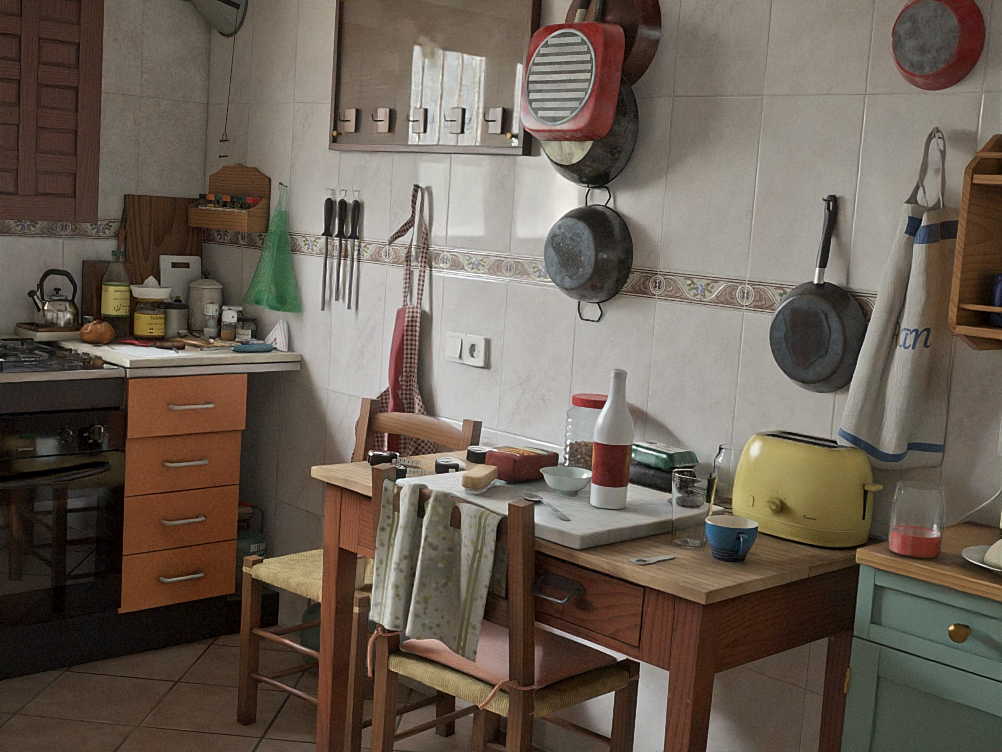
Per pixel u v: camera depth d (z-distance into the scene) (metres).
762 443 2.692
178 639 4.057
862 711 2.311
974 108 2.537
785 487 2.634
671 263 3.084
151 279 4.164
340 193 3.957
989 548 2.278
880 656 2.282
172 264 4.441
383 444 3.882
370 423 3.669
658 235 3.108
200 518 3.958
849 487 2.584
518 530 2.501
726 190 2.963
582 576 2.483
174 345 4.021
